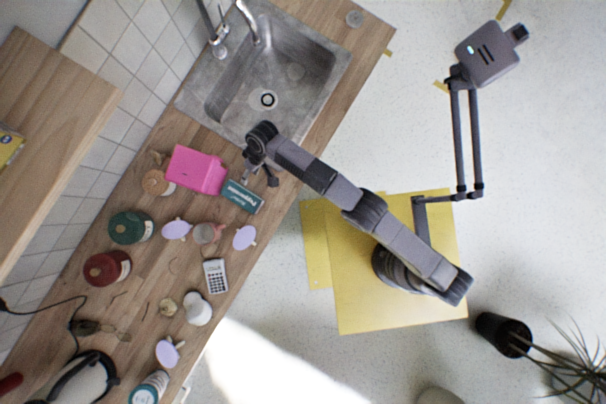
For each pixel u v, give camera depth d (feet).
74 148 1.522
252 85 3.748
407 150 6.272
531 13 6.464
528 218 6.322
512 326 5.521
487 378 6.186
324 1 3.243
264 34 3.509
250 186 3.152
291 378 6.042
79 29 1.830
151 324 3.072
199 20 2.855
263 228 3.144
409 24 6.358
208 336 3.089
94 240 3.078
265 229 3.144
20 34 1.530
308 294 6.106
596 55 6.488
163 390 2.860
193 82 3.156
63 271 3.057
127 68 2.357
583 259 6.338
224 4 3.082
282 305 6.080
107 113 1.575
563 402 6.228
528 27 6.452
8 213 1.501
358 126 6.250
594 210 6.380
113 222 2.796
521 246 6.298
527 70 6.421
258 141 1.806
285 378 6.037
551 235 6.329
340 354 6.092
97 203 2.976
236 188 2.894
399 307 3.419
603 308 6.321
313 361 6.068
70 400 2.506
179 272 3.099
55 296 3.046
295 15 3.226
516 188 6.332
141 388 2.699
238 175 3.151
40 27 1.652
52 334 3.034
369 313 3.404
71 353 3.035
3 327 2.715
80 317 3.049
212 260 3.047
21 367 3.013
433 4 6.390
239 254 3.127
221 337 6.017
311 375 6.058
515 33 1.433
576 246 6.341
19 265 2.468
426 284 2.301
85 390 2.664
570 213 6.358
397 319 3.414
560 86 6.437
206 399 5.969
